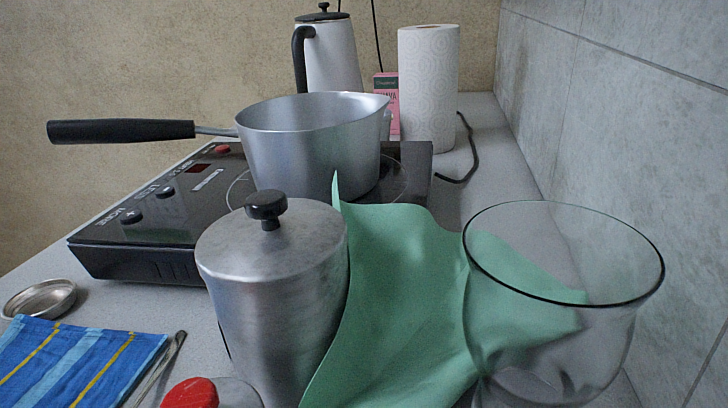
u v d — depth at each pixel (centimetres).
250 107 45.4
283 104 48.9
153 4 108.8
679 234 22.4
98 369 31.3
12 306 38.1
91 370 31.2
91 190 146.1
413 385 26.2
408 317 33.0
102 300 39.4
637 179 27.3
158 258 37.4
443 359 28.8
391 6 99.0
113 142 37.4
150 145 131.8
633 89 28.2
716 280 19.4
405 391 25.9
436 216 49.4
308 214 25.5
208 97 119.7
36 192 151.2
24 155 143.2
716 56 19.8
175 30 111.3
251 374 24.9
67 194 149.1
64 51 120.3
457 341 31.3
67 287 40.7
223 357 32.0
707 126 20.3
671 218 23.2
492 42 99.2
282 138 36.2
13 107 133.6
